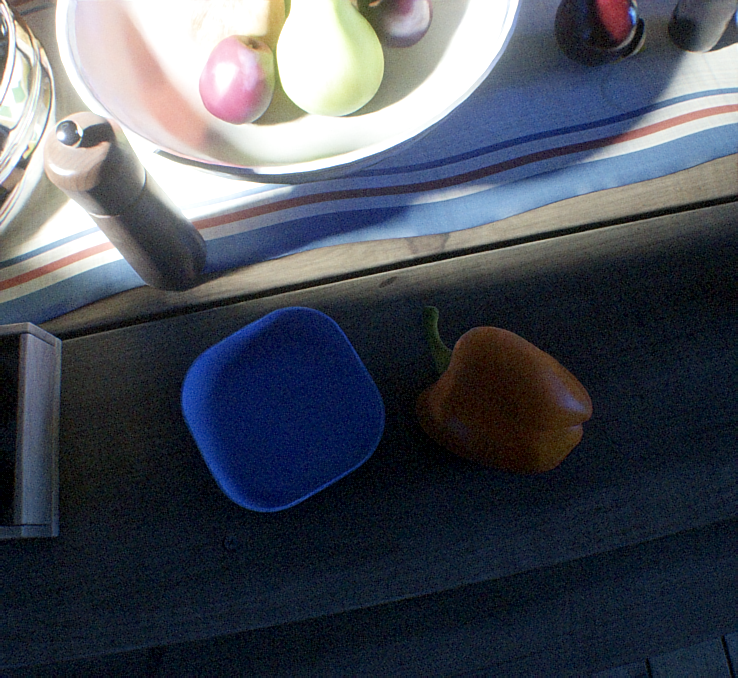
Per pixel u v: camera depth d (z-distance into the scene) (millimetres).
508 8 377
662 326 405
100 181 294
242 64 387
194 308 428
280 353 399
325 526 377
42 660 359
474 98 457
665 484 376
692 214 426
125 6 437
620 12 410
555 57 466
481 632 638
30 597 370
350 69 386
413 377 401
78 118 295
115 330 418
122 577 372
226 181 445
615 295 412
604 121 448
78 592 370
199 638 362
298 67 386
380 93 442
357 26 380
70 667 639
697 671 1011
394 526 376
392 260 425
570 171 437
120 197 313
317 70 383
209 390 386
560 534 371
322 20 365
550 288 415
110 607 367
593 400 393
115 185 303
